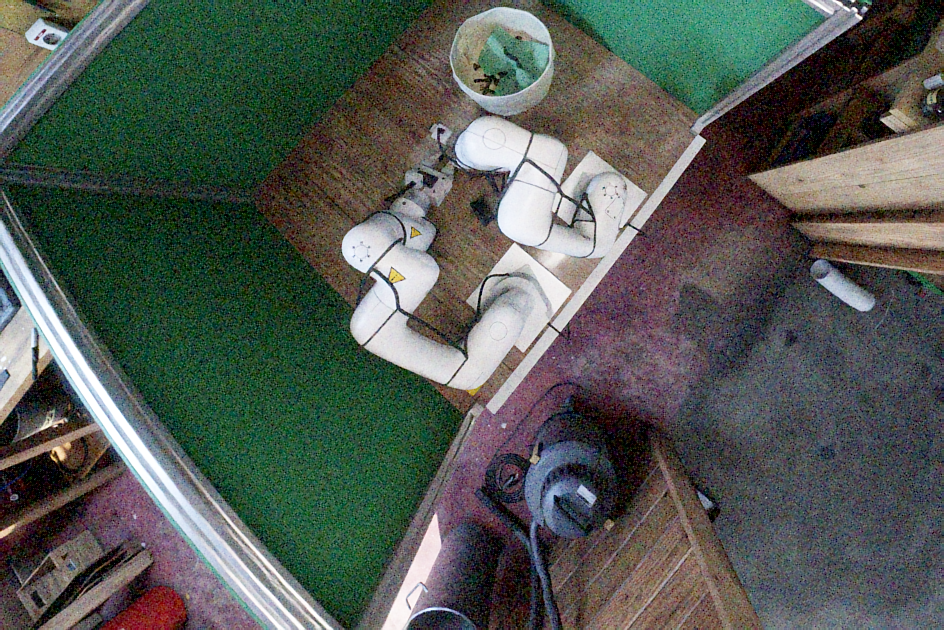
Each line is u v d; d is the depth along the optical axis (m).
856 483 1.414
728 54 0.694
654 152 0.953
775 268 1.628
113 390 0.358
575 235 0.573
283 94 0.845
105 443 1.345
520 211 0.489
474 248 0.913
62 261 0.450
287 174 0.969
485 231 0.921
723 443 1.475
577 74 1.008
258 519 0.379
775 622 1.302
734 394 1.517
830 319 1.570
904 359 1.518
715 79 0.790
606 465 1.196
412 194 0.771
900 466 1.419
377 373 0.747
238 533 0.335
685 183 1.727
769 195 1.702
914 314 1.559
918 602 1.284
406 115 0.996
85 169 0.575
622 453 1.481
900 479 1.407
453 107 0.997
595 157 0.942
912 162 0.927
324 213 0.942
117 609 1.345
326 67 0.901
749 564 1.362
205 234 0.720
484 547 1.333
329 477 0.485
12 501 1.238
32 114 0.450
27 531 1.218
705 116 0.897
